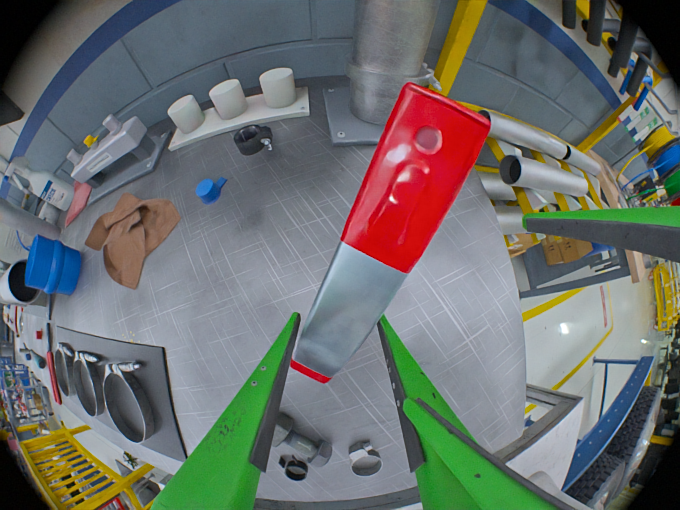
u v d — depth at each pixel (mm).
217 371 180
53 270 134
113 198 250
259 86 324
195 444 148
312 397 177
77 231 231
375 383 181
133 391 142
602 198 388
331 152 259
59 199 211
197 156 264
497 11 122
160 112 306
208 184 221
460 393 175
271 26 208
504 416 159
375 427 167
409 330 197
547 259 960
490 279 212
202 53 217
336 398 177
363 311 85
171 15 105
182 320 194
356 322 87
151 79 214
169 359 179
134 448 125
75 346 157
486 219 235
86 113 166
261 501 164
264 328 196
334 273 82
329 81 324
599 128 254
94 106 169
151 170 257
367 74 183
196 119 255
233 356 186
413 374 69
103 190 247
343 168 251
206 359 183
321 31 237
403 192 59
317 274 212
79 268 204
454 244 224
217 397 171
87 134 217
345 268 80
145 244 214
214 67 260
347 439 163
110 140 177
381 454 156
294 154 258
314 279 211
